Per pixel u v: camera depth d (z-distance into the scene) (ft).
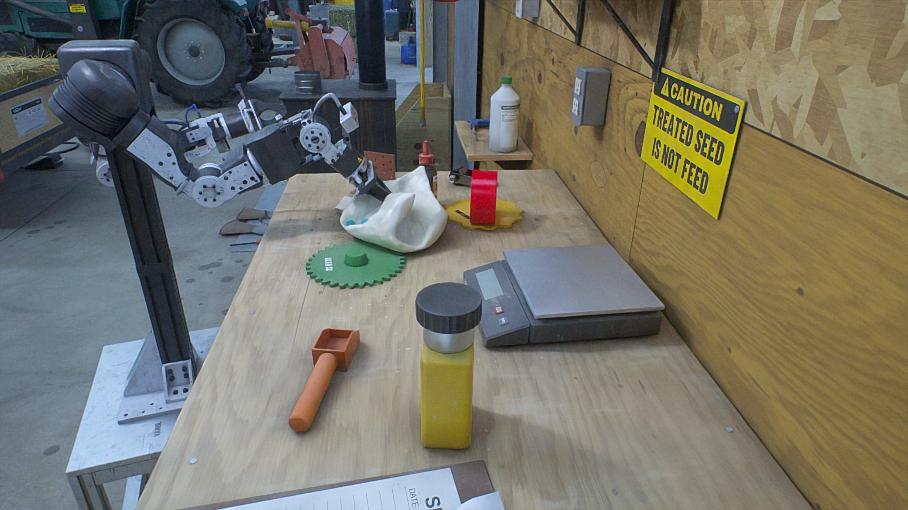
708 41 2.546
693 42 2.673
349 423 2.286
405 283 3.269
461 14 10.920
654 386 2.505
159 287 4.171
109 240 10.500
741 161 2.331
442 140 13.502
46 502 5.524
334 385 2.487
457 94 12.082
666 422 2.312
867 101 1.707
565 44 4.674
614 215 3.715
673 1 2.853
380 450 2.163
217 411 2.341
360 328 2.869
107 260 9.820
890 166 1.635
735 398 2.427
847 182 1.792
